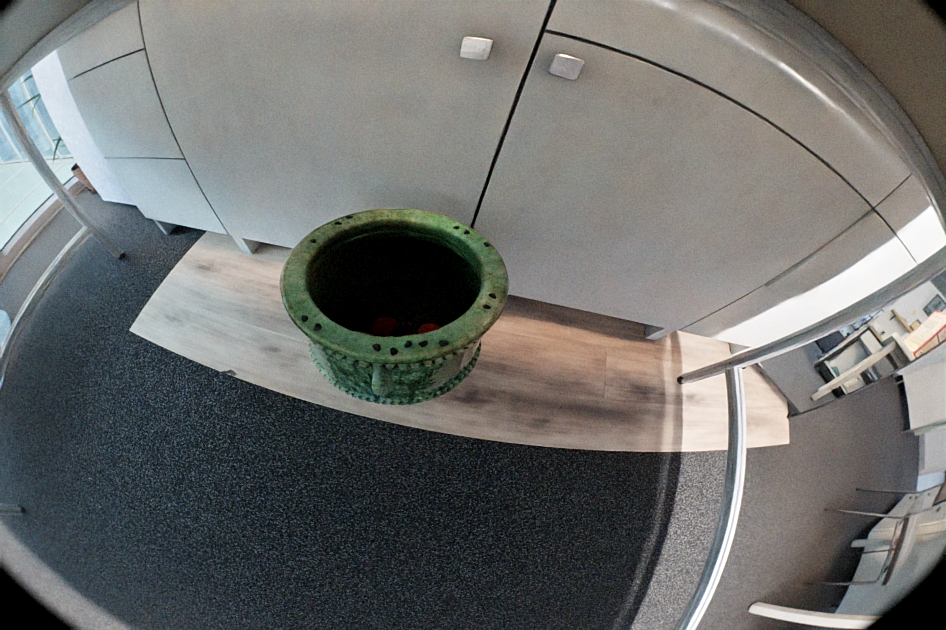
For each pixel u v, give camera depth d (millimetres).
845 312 341
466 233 407
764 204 337
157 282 693
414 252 499
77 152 500
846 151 197
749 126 243
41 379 380
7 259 466
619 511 543
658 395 757
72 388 423
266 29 213
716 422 721
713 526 500
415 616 312
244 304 720
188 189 533
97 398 445
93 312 574
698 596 236
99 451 362
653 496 571
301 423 581
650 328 852
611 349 825
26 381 342
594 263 564
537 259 587
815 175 256
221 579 265
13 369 329
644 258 520
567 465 614
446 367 391
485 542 474
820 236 341
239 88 301
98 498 271
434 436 620
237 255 803
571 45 223
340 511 475
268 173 472
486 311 338
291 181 488
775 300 532
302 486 493
